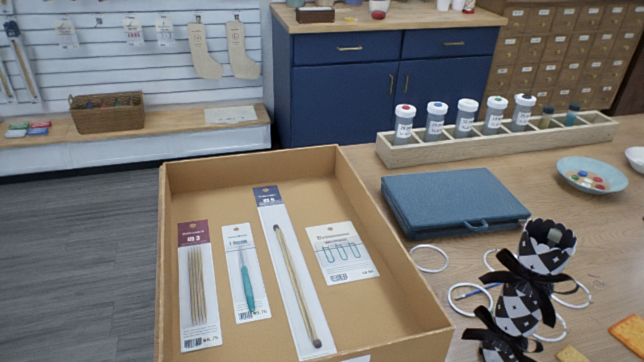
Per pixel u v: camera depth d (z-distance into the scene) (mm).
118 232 2119
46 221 2166
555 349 598
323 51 2233
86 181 2466
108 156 2462
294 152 882
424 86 2513
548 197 904
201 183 861
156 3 2334
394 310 639
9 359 1541
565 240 488
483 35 2442
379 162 995
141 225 2169
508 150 1044
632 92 3145
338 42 2229
